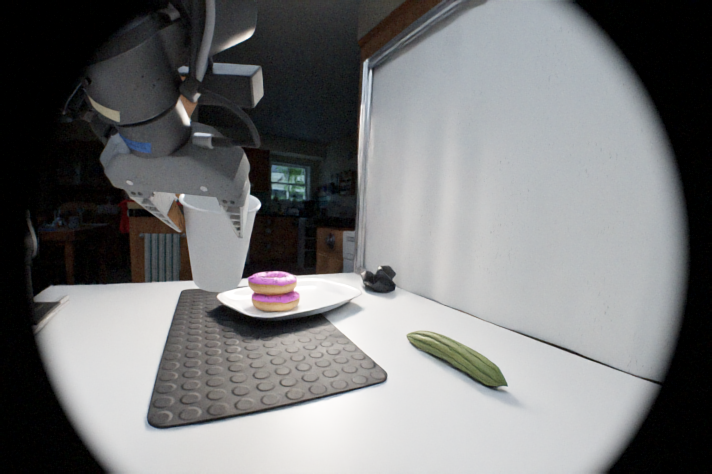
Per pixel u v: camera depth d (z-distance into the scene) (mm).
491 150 630
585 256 470
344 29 2052
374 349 479
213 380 352
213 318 564
